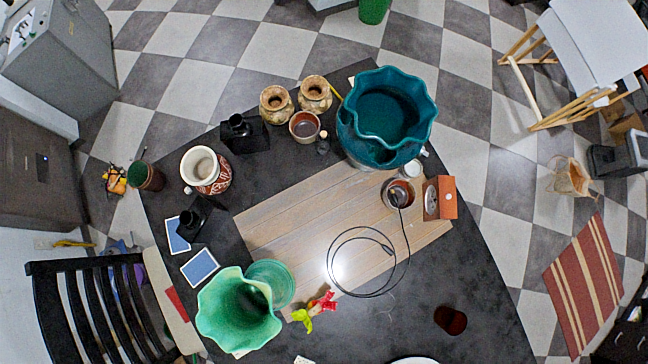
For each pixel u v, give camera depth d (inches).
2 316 20.65
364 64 29.49
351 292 24.14
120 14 67.04
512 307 23.97
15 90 33.13
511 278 53.02
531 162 59.61
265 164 26.52
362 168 24.03
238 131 22.04
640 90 71.44
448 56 65.38
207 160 25.09
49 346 15.01
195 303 23.26
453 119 61.03
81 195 53.61
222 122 22.63
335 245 24.94
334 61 63.22
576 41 38.25
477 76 64.44
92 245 49.70
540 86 65.48
